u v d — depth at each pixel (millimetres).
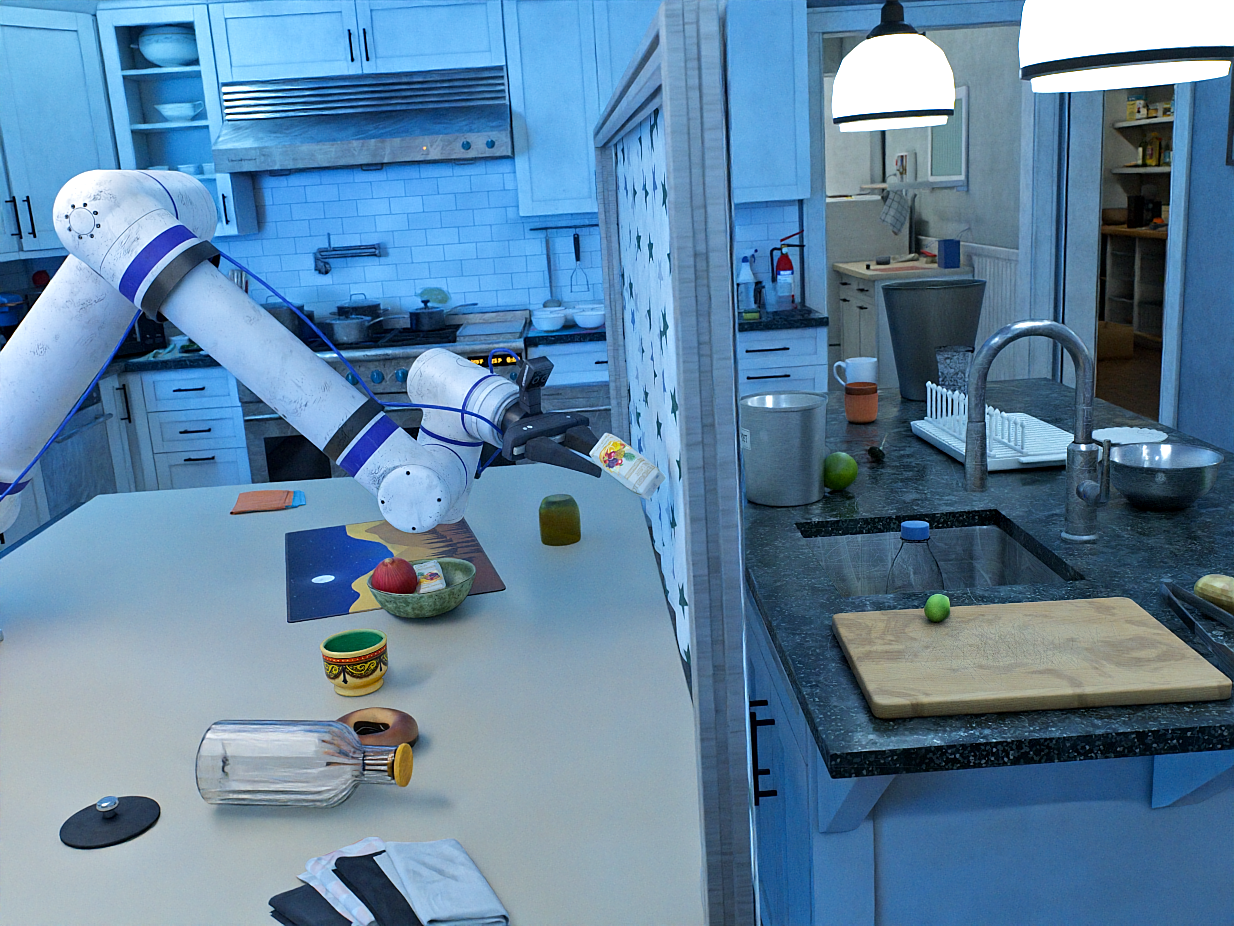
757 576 1774
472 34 4877
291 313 4889
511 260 5410
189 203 1710
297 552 2231
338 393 1604
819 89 5273
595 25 4879
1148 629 1436
